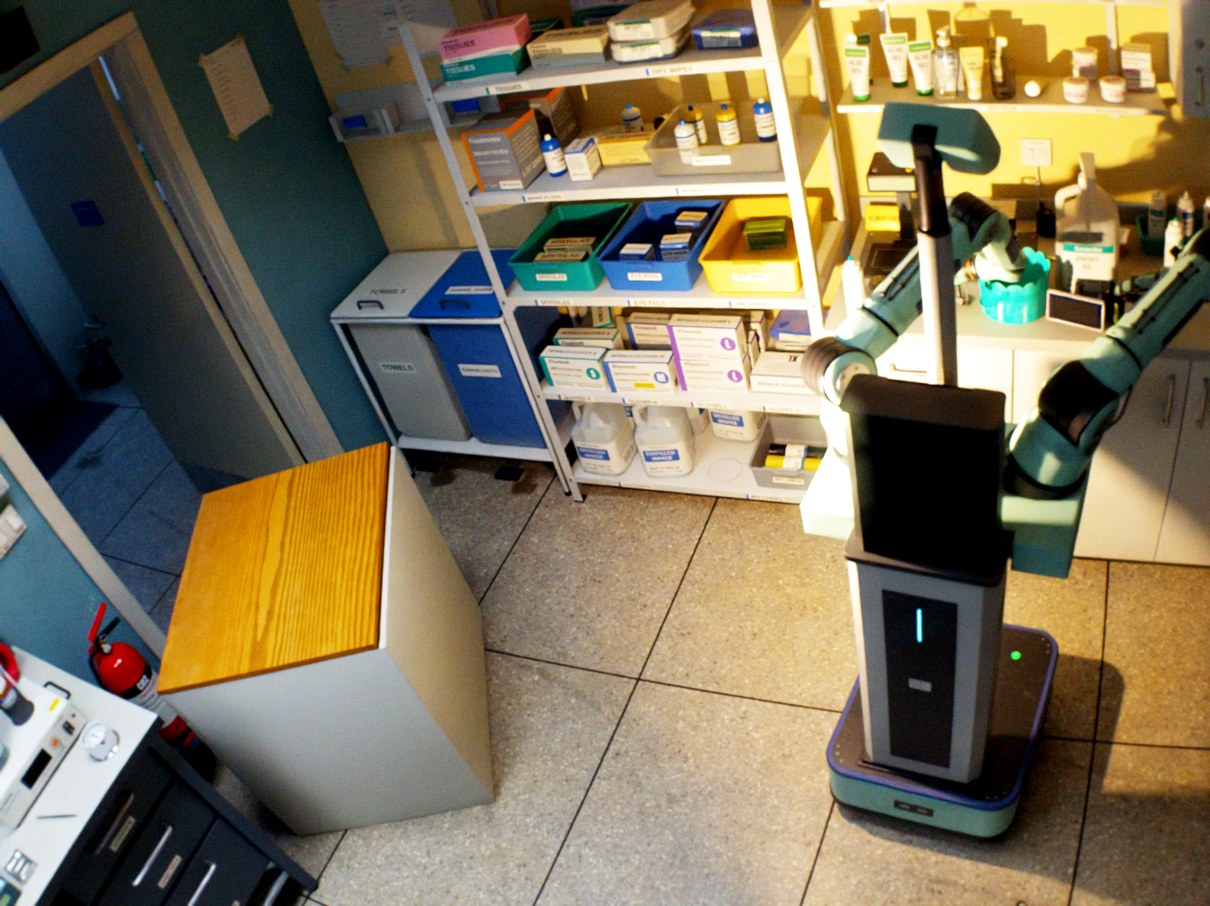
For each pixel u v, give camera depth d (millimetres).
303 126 3174
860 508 1593
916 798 2063
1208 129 2179
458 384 3387
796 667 2713
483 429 3505
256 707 2211
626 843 2400
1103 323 2128
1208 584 2492
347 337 3498
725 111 2479
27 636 2287
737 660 2786
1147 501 2388
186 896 2030
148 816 1954
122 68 2475
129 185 2762
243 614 2286
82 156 2782
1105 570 2658
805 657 2732
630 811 2475
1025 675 2193
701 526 3252
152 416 3838
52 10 2157
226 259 2907
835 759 2168
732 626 2890
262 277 3079
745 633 2856
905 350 2384
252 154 2973
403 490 2670
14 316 4917
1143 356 1491
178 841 2024
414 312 3184
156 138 2632
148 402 3764
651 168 2568
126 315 3347
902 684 1848
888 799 2126
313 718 2259
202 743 2892
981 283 2248
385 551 2379
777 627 2843
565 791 2572
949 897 2044
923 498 1506
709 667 2792
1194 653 2337
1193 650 2345
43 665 2131
